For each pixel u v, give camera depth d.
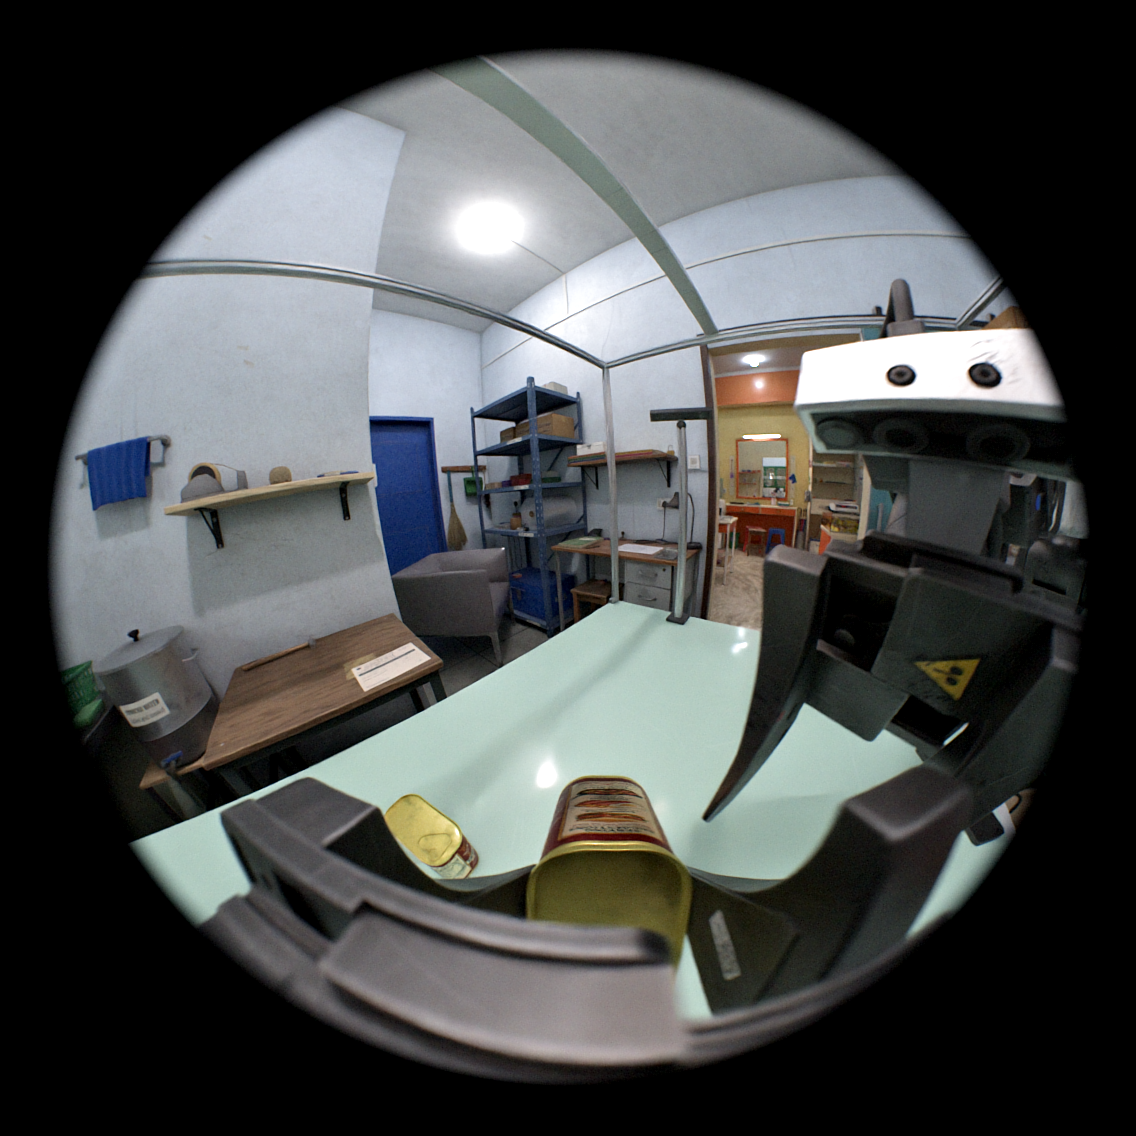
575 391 2.109
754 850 0.201
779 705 0.076
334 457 0.727
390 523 2.498
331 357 0.623
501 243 1.328
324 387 0.640
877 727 0.067
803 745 0.325
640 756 0.382
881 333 0.053
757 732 0.080
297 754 0.638
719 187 0.717
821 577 0.063
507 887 0.053
